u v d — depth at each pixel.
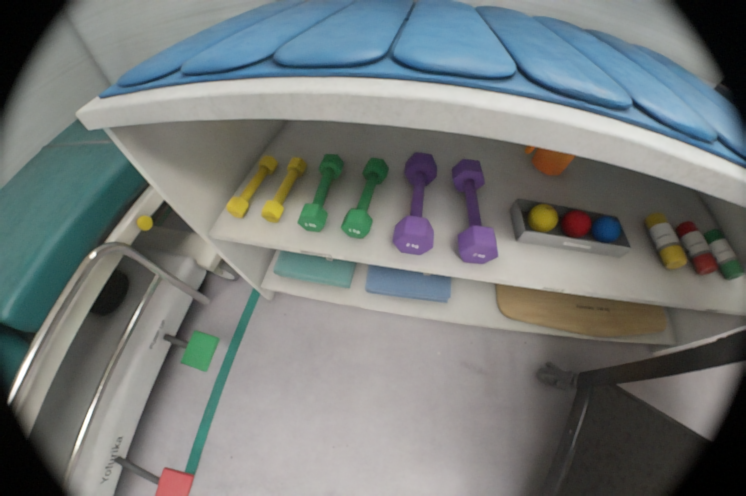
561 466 0.433
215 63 0.204
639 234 0.500
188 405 0.675
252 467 0.590
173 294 0.633
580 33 0.315
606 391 0.509
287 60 0.196
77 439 0.299
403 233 0.427
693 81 0.255
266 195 0.579
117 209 0.414
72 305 0.330
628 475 0.391
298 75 0.201
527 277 0.447
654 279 0.431
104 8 0.492
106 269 0.394
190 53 0.243
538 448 0.596
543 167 0.606
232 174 0.568
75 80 0.605
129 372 0.501
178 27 0.566
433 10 0.322
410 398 0.700
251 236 0.512
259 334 0.812
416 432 0.647
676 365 0.314
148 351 0.551
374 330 0.819
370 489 0.566
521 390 0.694
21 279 0.255
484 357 0.758
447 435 0.638
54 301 0.306
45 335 0.263
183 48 0.257
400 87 0.183
